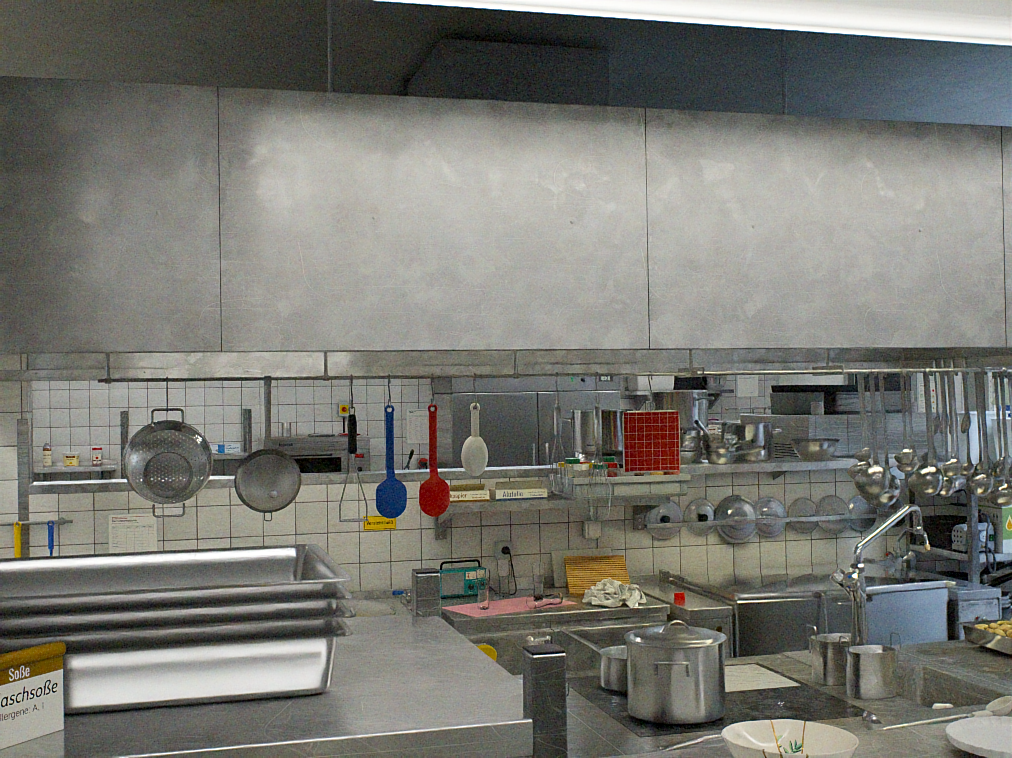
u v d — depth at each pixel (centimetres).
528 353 614.3
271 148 267.0
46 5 375.2
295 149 268.3
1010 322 316.5
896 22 229.9
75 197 256.0
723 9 220.4
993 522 613.3
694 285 293.1
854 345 304.3
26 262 253.2
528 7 216.6
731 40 424.6
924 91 501.6
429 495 385.8
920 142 310.3
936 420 639.7
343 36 412.3
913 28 233.2
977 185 314.5
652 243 290.4
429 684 126.8
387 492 382.1
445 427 1019.4
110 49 422.9
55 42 413.7
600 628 541.1
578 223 285.5
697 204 293.6
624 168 288.8
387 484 381.9
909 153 309.4
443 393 1069.0
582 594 578.7
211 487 567.9
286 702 120.2
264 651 120.3
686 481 589.2
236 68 449.7
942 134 312.0
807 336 300.9
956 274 312.4
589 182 286.4
